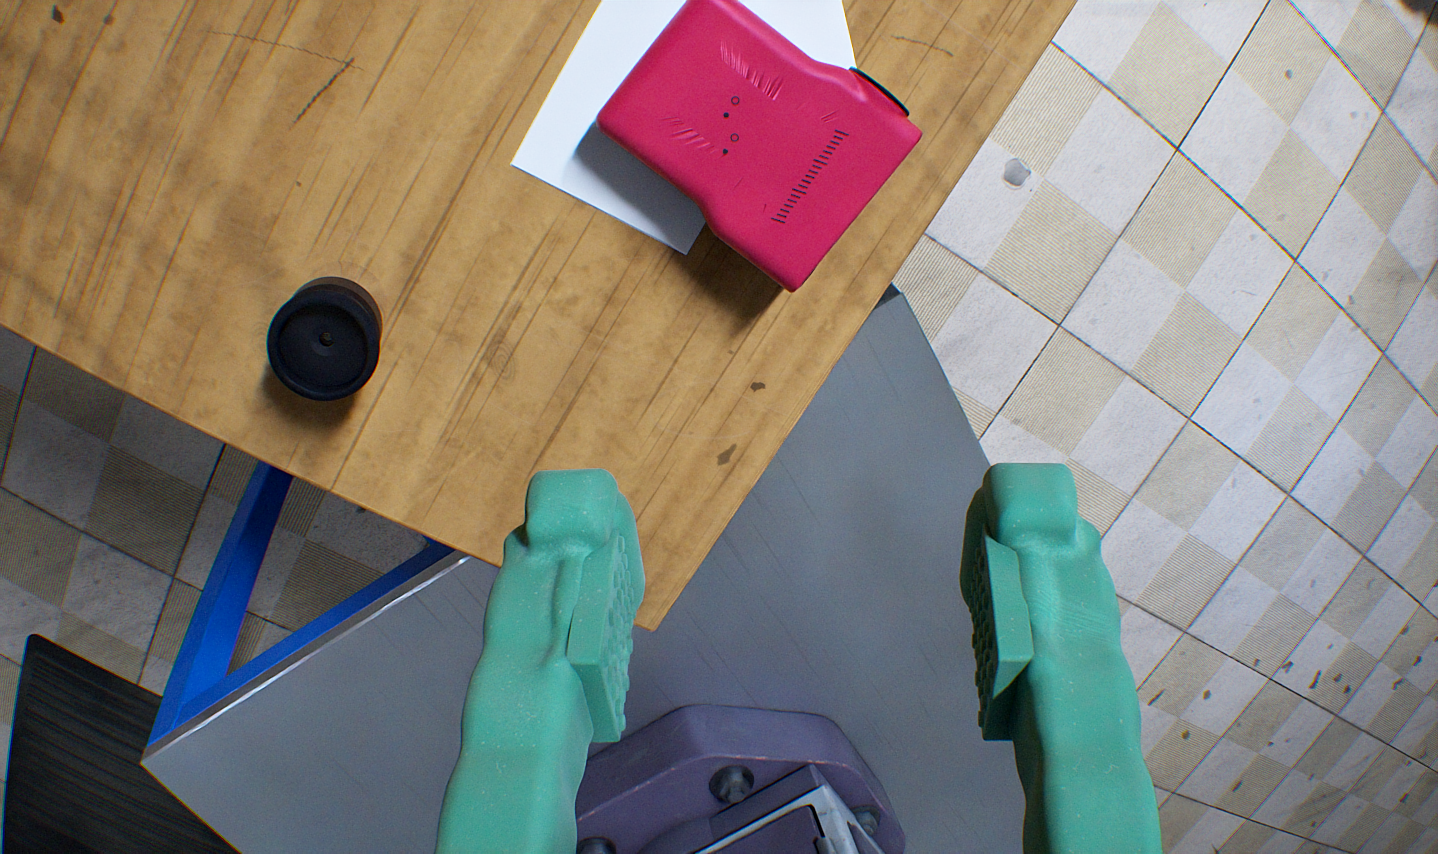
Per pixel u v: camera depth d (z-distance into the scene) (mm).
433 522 388
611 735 168
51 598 1304
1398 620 1899
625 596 183
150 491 1275
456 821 136
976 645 173
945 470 582
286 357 314
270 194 326
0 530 1244
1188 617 1736
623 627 180
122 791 1460
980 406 1468
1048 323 1434
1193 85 1323
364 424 367
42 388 1182
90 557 1293
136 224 318
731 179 322
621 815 584
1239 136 1368
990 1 346
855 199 328
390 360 359
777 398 395
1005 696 157
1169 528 1638
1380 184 1449
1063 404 1495
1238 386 1549
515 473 387
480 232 347
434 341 360
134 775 1451
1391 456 1694
